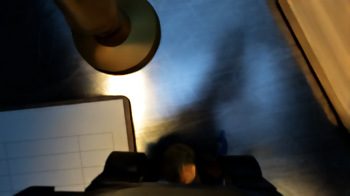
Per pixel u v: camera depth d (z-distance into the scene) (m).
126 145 0.158
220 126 0.159
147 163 0.106
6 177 0.163
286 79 0.155
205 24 0.155
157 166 0.136
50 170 0.162
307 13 0.140
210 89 0.158
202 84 0.158
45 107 0.158
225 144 0.150
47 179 0.162
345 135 0.156
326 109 0.155
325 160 0.158
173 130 0.161
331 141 0.157
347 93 0.142
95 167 0.160
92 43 0.143
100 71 0.156
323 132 0.157
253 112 0.158
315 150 0.158
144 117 0.161
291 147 0.158
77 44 0.146
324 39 0.140
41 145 0.161
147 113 0.161
